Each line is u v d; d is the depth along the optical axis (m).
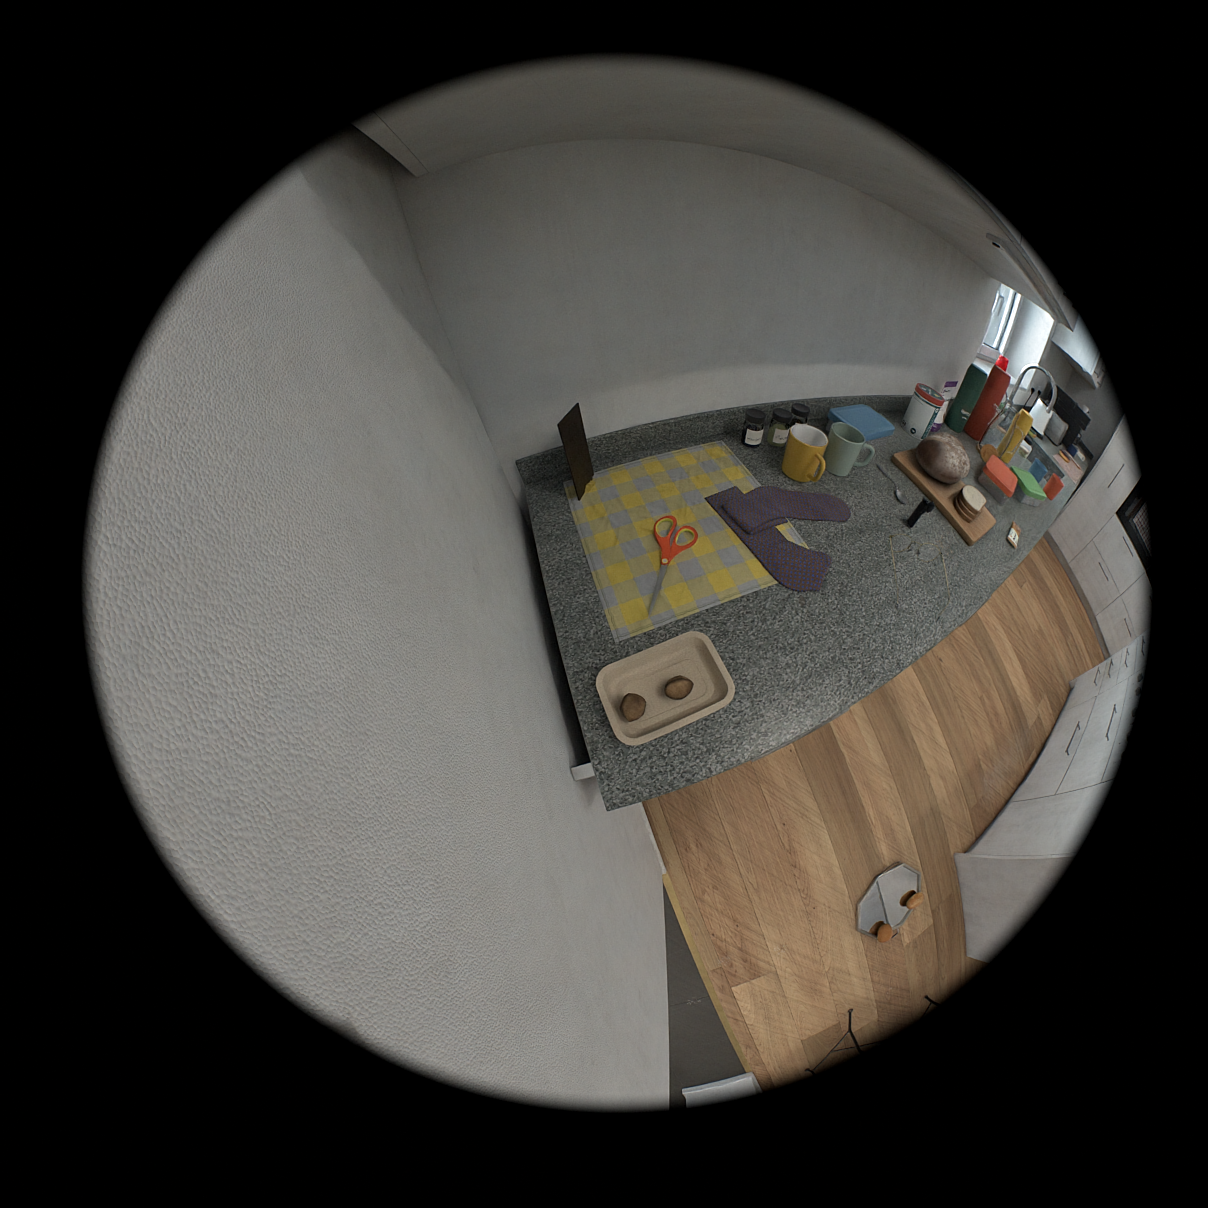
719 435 0.700
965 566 0.452
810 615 0.455
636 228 0.317
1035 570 1.247
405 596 0.167
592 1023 0.087
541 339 0.447
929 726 1.015
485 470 0.471
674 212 0.297
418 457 0.229
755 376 0.605
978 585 0.426
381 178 0.111
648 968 0.244
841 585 0.474
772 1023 0.397
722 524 0.561
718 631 0.462
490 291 0.352
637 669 0.441
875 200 0.216
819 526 0.540
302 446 0.095
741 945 0.699
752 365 0.580
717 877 0.888
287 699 0.067
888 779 0.951
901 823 0.827
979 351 0.763
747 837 0.959
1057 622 0.997
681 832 1.007
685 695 0.397
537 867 0.179
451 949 0.067
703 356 0.545
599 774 0.377
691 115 0.097
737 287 0.427
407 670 0.146
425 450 0.247
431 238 0.247
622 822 0.591
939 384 0.687
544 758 0.309
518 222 0.271
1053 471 0.650
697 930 0.770
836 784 0.999
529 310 0.399
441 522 0.251
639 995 0.169
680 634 0.466
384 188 0.126
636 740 0.374
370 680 0.115
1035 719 0.789
